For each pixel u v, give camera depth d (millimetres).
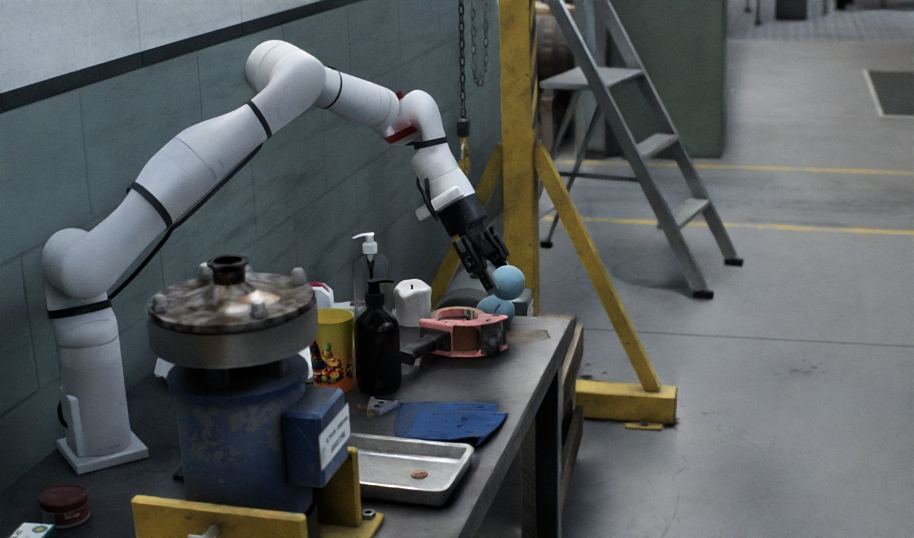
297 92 1884
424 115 2137
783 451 3241
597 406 3451
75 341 1798
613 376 3781
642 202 5768
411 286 2408
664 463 3207
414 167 2166
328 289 2441
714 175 6242
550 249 5089
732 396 3601
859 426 3365
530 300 2916
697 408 3530
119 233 1779
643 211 5614
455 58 4410
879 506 2929
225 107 2631
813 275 4650
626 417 3438
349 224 3421
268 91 1860
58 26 2000
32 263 1966
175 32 2395
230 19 2630
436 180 2143
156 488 1783
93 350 1807
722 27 6393
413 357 2142
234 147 1851
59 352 1821
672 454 3255
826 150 6738
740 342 4013
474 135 4725
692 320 4228
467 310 2319
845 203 5646
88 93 2103
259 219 2833
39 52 1952
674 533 2859
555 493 2468
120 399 1858
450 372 2177
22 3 1897
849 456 3194
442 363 2219
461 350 2254
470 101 4643
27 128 1933
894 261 4783
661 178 6212
